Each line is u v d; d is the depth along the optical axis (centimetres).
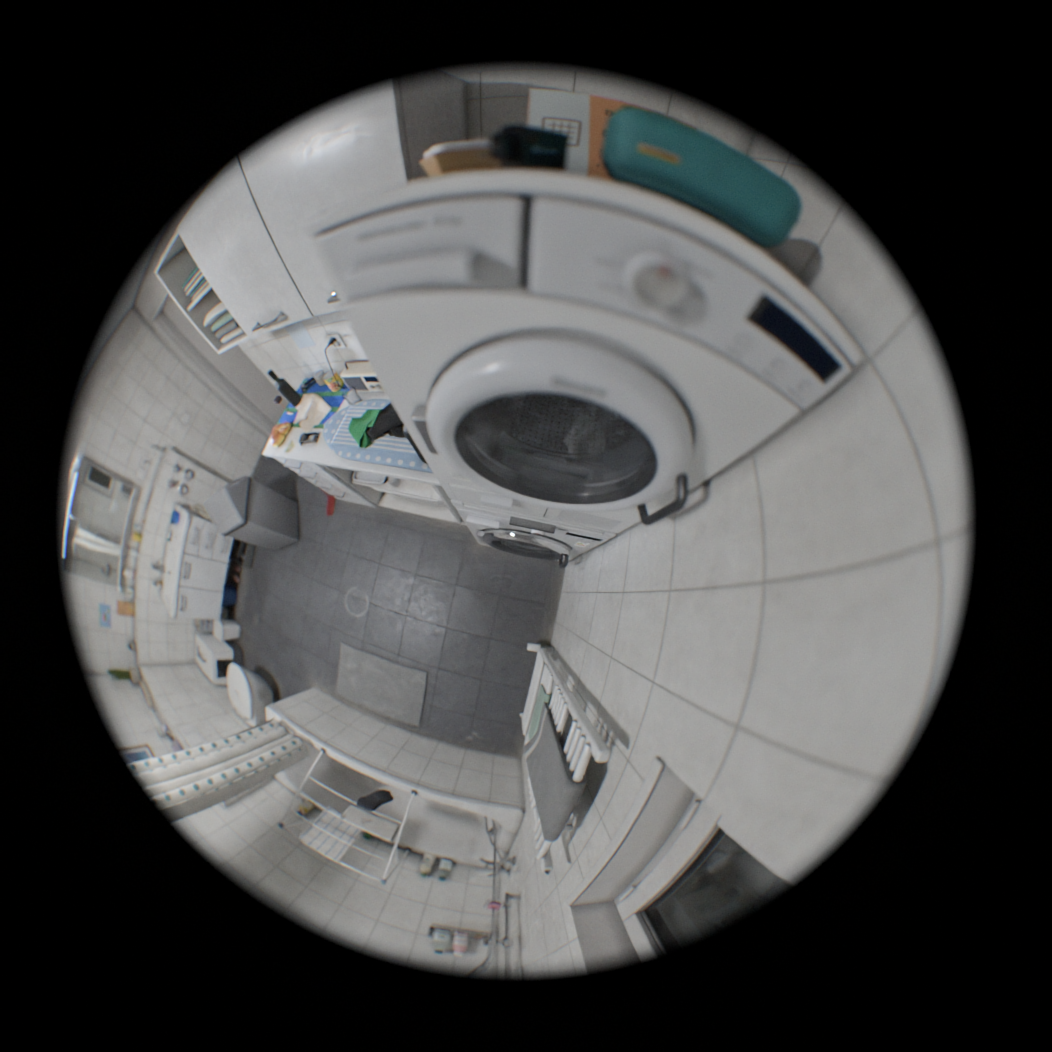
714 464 35.4
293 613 155.5
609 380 22.5
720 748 18.8
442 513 168.8
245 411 149.7
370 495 156.6
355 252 12.8
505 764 123.7
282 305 35.3
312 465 104.5
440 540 175.9
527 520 89.4
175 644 74.0
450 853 65.6
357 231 10.5
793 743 9.1
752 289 9.5
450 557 172.9
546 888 22.8
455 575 169.8
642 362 23.8
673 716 32.0
